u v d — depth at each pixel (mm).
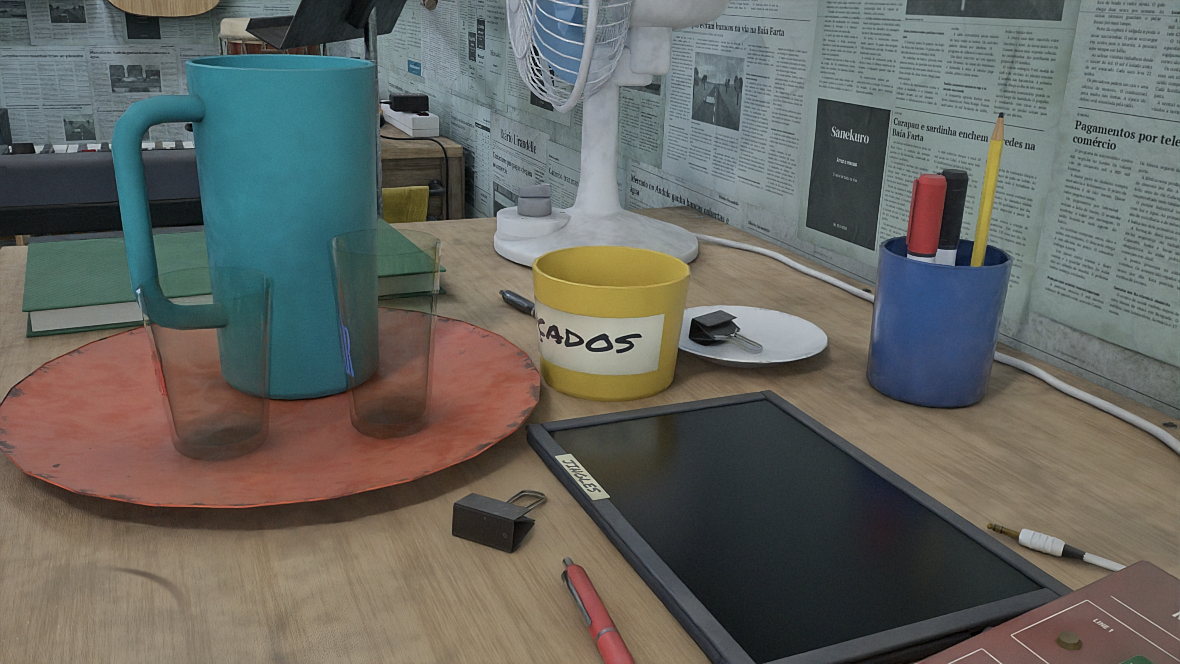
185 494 473
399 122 2079
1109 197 661
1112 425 618
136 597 416
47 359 660
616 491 496
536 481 524
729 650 378
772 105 1004
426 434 559
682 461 529
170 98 541
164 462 520
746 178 1060
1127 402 654
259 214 560
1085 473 555
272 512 485
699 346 718
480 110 1869
